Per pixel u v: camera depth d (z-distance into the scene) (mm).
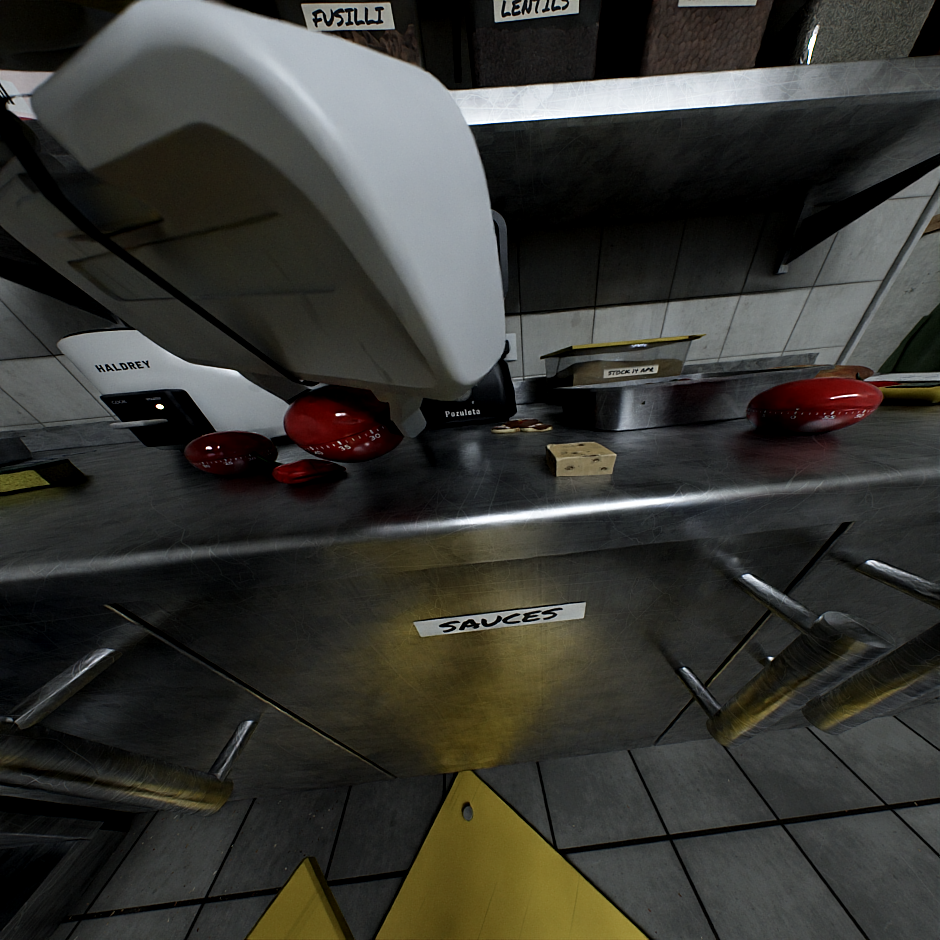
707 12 299
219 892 416
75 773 147
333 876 420
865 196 490
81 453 567
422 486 176
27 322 583
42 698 144
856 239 614
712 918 361
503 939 355
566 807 465
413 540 131
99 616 153
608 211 523
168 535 140
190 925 391
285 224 52
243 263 66
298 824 475
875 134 397
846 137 398
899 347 1278
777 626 228
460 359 67
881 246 625
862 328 715
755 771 485
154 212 59
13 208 78
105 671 186
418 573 153
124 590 135
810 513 142
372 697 246
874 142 413
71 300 519
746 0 295
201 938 381
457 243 53
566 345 692
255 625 169
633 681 274
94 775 154
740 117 348
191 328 105
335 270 55
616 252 594
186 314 96
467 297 61
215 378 348
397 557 137
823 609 217
